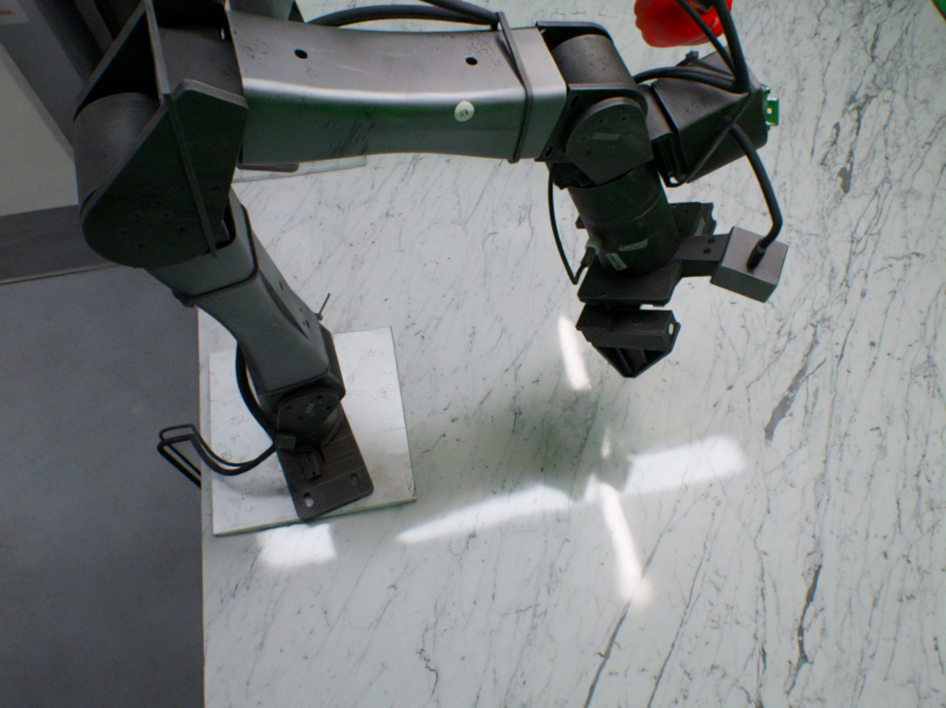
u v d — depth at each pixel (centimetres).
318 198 86.3
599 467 71.9
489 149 40.5
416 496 69.5
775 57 97.8
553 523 69.4
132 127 35.9
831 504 70.6
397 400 73.8
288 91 33.5
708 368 77.0
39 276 173.6
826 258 83.4
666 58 97.5
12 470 153.8
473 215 85.5
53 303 171.9
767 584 67.2
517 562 67.7
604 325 54.8
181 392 162.2
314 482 68.9
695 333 78.8
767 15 101.5
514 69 38.8
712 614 65.9
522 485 71.0
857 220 85.9
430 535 68.7
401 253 83.0
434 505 70.0
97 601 142.3
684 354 77.7
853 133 92.0
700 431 73.8
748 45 98.8
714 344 78.3
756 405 75.2
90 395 161.6
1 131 135.1
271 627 64.9
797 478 71.7
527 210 85.9
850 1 102.9
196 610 141.8
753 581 67.3
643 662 64.1
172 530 148.6
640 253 52.4
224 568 67.1
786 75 96.3
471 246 83.5
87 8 143.7
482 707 62.3
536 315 79.6
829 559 68.3
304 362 55.0
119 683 135.9
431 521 69.3
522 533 68.9
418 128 37.4
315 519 69.3
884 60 97.8
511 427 73.7
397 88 36.1
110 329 169.1
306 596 66.1
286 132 35.0
